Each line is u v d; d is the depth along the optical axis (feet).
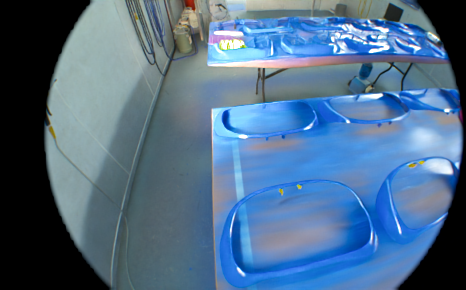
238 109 2.729
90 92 3.403
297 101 2.838
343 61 4.123
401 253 1.440
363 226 1.636
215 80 7.652
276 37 4.489
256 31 4.496
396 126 2.481
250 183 1.954
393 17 9.450
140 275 3.242
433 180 1.901
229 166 2.092
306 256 1.495
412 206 1.725
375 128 2.458
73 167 2.769
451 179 1.880
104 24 3.853
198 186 4.573
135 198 4.336
